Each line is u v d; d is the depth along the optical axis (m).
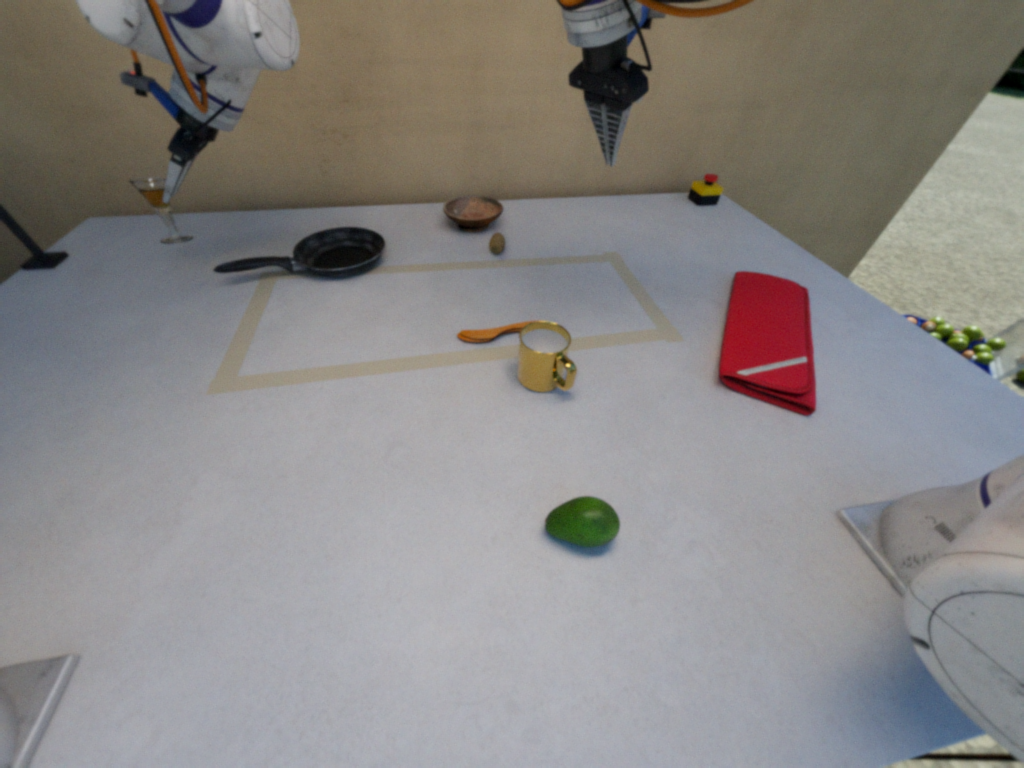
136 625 0.399
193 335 0.718
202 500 0.495
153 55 0.543
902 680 0.387
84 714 0.350
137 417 0.583
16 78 0.869
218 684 0.368
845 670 0.391
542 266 0.933
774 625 0.417
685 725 0.358
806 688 0.380
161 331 0.723
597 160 1.220
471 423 0.595
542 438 0.579
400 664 0.383
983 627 0.238
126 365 0.659
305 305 0.794
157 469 0.524
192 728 0.346
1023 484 0.293
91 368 0.651
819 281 0.924
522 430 0.588
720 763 0.341
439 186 1.191
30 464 0.523
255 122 1.000
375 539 0.468
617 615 0.419
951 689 0.265
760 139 1.264
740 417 0.620
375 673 0.378
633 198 1.253
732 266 0.961
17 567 0.434
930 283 2.350
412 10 0.904
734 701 0.371
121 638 0.391
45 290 0.802
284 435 0.569
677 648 0.400
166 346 0.695
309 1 0.864
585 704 0.366
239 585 0.428
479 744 0.345
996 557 0.230
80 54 0.860
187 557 0.447
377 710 0.359
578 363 0.697
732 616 0.422
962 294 2.273
